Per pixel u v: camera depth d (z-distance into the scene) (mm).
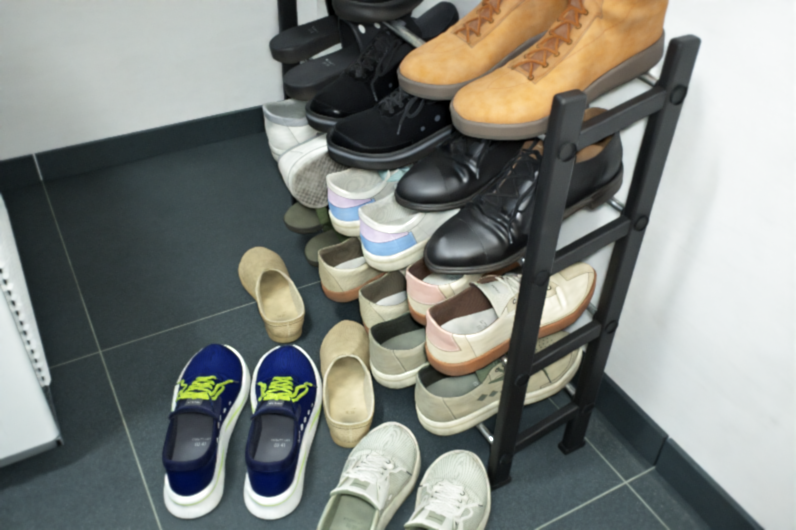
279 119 1247
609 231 845
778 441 897
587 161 833
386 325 1126
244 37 1698
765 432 911
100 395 1183
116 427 1136
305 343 1286
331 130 991
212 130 1780
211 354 1172
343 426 1091
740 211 850
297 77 1148
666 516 1044
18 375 948
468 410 1034
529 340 887
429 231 1078
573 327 1203
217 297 1371
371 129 973
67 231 1512
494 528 1022
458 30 814
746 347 899
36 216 1549
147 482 1062
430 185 902
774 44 754
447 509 930
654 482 1087
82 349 1260
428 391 1008
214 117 1763
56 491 1047
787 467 896
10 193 1611
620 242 877
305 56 1235
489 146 907
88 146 1653
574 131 715
